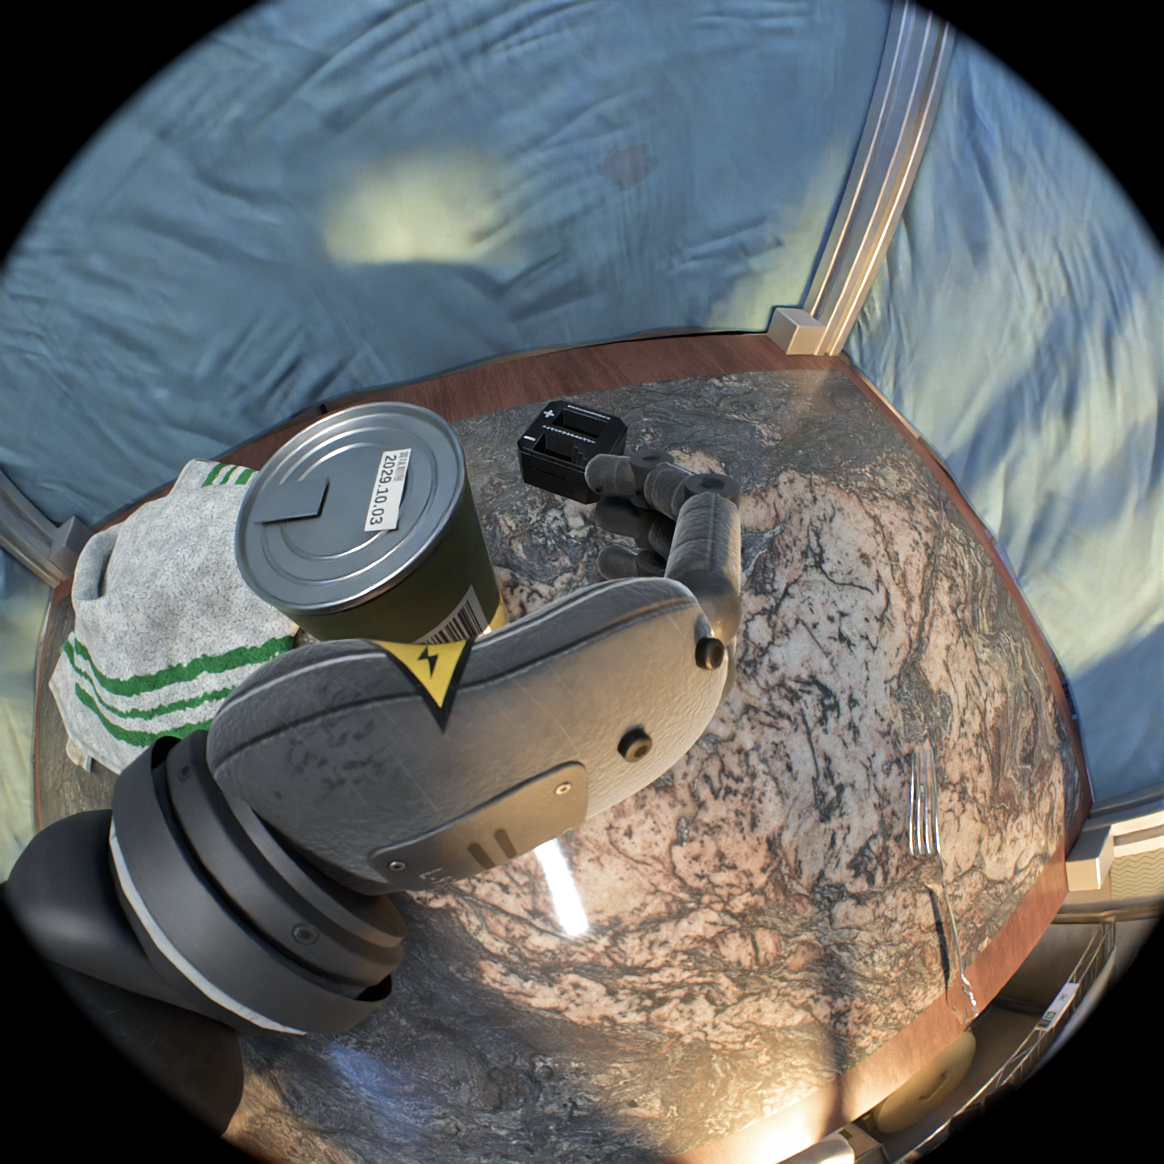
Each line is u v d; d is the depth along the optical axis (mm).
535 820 67
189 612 146
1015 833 145
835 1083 82
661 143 181
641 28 94
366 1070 87
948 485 282
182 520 161
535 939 137
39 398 101
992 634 214
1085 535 161
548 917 143
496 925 139
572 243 240
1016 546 236
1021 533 229
